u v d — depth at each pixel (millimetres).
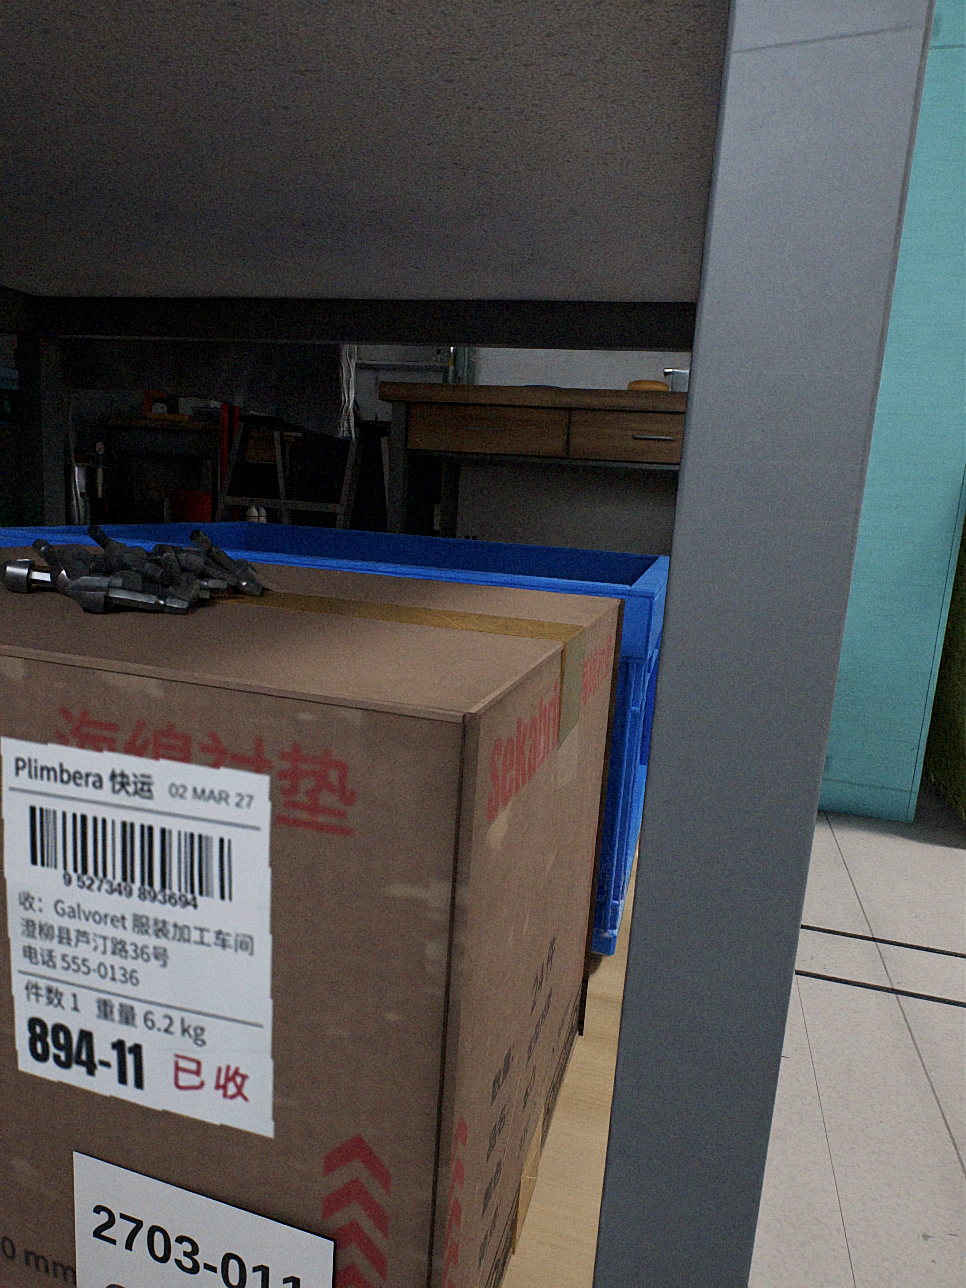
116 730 257
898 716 1475
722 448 185
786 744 191
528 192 625
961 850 1390
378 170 601
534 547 999
